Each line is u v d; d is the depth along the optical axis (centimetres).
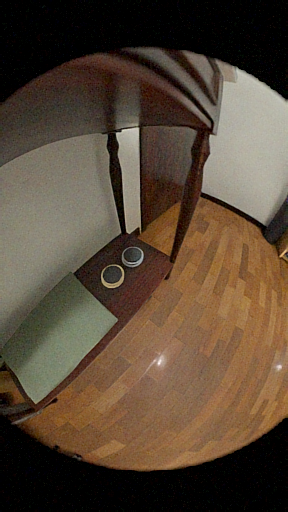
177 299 56.5
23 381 14.1
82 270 46.6
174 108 6.1
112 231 60.3
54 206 29.3
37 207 24.5
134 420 20.4
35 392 13.3
